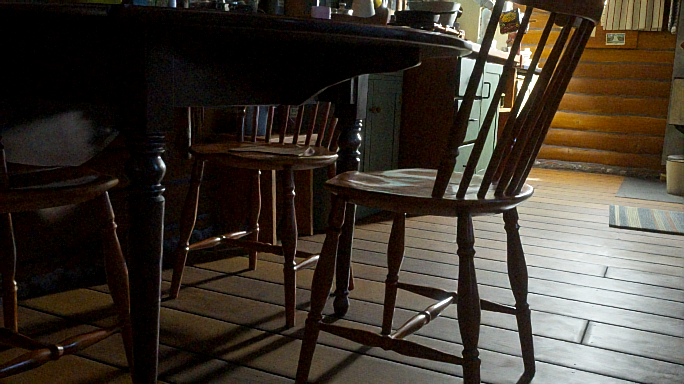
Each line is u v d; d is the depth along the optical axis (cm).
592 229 321.3
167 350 157.2
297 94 138.3
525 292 149.5
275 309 188.6
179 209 246.5
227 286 207.3
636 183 497.1
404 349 127.5
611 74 535.1
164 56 105.6
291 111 271.7
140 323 111.1
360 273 228.3
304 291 205.9
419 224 314.1
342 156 177.9
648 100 526.2
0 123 166.1
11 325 152.5
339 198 134.7
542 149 566.3
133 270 109.5
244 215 258.3
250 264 226.2
